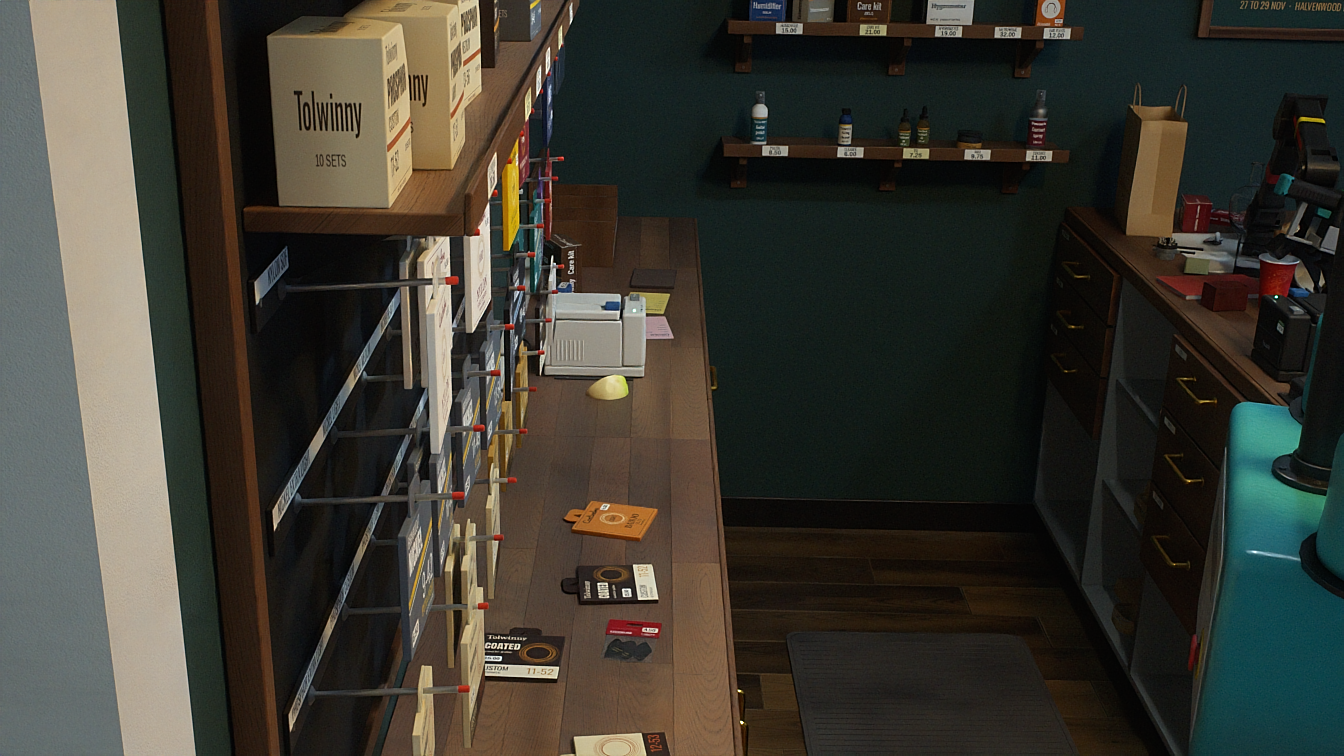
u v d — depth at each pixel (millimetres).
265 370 1101
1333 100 3977
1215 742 1328
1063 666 3725
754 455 4369
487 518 1595
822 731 3429
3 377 796
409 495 1158
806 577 4145
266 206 1036
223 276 976
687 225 4032
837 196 4090
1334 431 1350
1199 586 3007
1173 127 3703
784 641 3817
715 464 2528
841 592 4067
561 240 3312
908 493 4405
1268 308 2840
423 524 1205
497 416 1633
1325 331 1337
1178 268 3522
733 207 4105
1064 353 4016
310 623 1266
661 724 1795
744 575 4150
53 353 791
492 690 1859
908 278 4170
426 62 1120
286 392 1166
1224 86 3968
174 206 952
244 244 1038
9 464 814
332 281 1325
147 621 917
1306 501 1342
